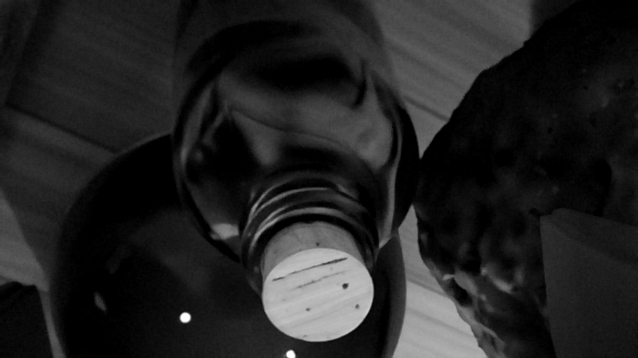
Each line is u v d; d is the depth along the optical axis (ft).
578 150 0.634
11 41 0.717
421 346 0.967
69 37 0.759
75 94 0.782
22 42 0.719
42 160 0.806
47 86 0.775
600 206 0.628
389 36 0.800
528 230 0.654
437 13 0.796
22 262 0.850
